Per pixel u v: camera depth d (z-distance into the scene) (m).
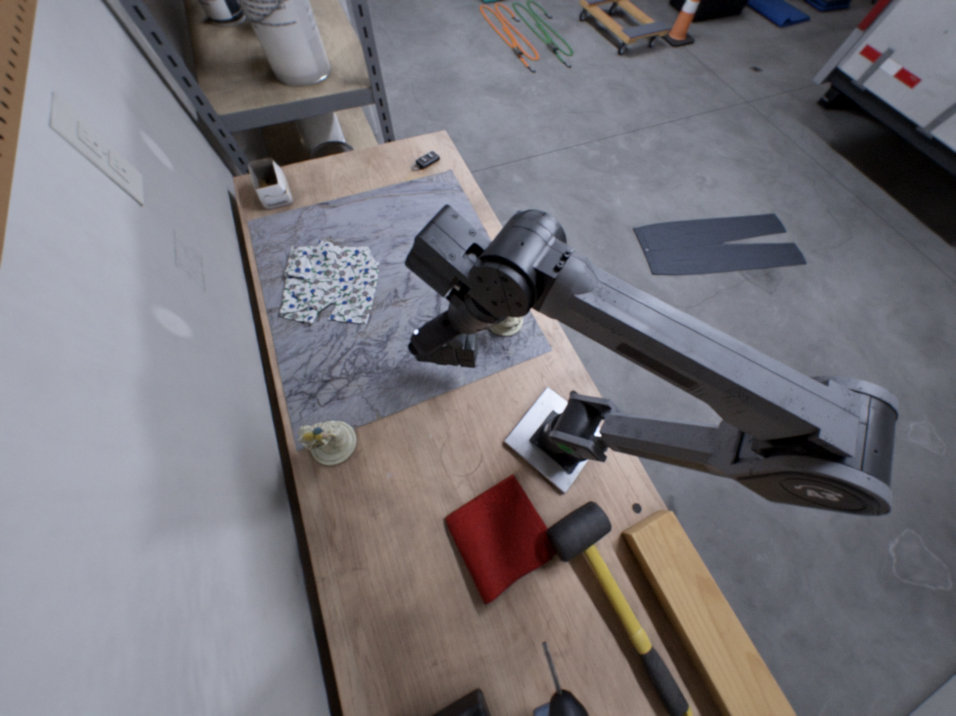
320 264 0.726
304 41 0.794
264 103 0.828
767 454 0.244
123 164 0.477
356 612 0.497
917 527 1.425
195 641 0.321
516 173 2.168
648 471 1.457
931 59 1.728
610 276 0.238
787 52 2.990
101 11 0.586
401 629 0.492
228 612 0.370
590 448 0.424
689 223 2.064
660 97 2.601
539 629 0.501
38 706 0.207
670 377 0.234
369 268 0.742
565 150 2.286
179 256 0.537
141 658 0.271
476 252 0.293
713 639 0.477
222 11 0.926
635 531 0.530
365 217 0.804
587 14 3.070
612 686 0.479
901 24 1.774
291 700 0.412
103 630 0.253
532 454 0.593
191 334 0.491
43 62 0.410
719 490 1.441
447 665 0.478
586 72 2.685
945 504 1.470
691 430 0.338
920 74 1.775
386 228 0.794
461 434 0.611
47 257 0.321
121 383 0.348
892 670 1.220
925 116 1.809
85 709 0.227
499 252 0.227
